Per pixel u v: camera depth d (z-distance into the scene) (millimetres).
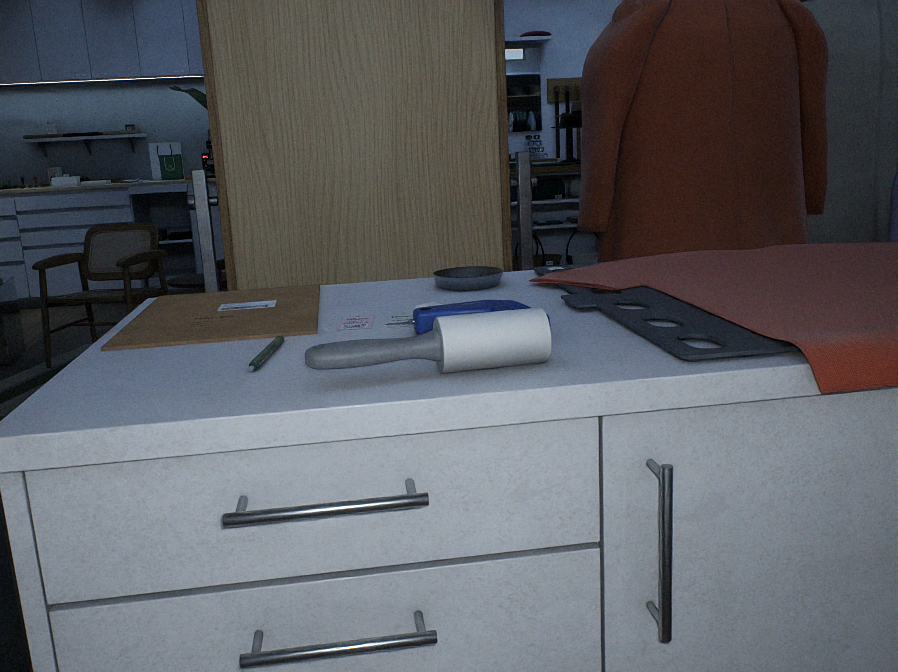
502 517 739
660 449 746
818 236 2198
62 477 677
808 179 1738
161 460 686
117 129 6956
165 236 6725
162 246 7159
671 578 727
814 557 792
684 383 722
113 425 667
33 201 6377
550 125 7443
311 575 737
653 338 824
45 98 6831
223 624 724
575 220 5422
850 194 2175
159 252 4811
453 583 746
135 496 689
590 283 1105
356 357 736
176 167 6764
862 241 2185
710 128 1581
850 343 745
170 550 703
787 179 1641
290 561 720
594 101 1607
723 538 774
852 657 823
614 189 1657
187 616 718
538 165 5286
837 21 2110
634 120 1599
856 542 795
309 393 726
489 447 723
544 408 709
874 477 782
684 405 727
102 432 662
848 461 775
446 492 726
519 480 733
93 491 683
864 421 768
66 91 6842
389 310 1071
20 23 6268
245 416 676
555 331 908
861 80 2114
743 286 1039
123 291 4842
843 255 1234
